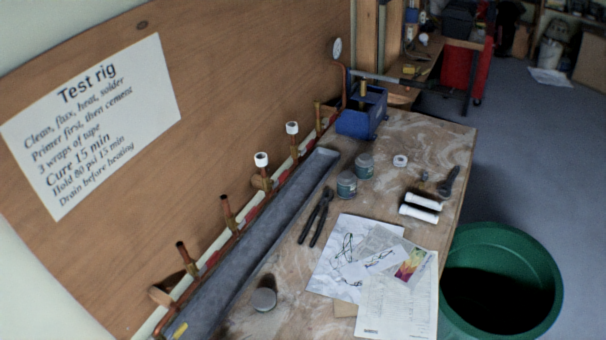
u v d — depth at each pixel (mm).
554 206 2187
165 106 694
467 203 2295
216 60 791
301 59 1144
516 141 2786
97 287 631
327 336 829
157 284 801
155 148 701
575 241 1931
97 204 598
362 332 827
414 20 2199
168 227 796
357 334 824
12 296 469
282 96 1104
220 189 946
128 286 713
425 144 1400
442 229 1064
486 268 1590
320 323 859
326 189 1238
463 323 1126
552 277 1221
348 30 1422
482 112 3155
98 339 675
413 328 822
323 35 1235
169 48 657
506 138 2826
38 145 462
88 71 511
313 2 1104
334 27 1296
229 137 921
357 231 1082
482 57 2867
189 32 690
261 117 1031
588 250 1859
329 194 1203
